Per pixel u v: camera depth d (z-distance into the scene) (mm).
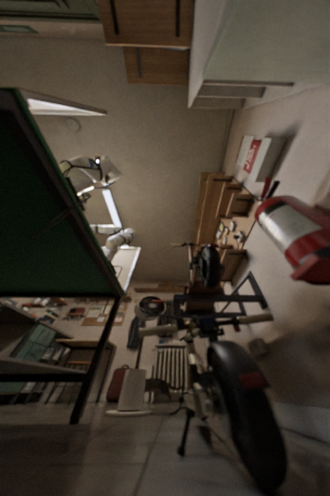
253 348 917
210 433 604
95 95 1392
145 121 1528
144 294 3409
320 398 534
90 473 321
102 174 963
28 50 1206
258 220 559
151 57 1063
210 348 485
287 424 667
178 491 264
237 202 1064
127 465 355
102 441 515
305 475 312
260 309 924
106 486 278
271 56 291
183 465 353
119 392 1986
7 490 270
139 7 713
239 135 1308
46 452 428
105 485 281
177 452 401
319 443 492
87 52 1214
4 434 597
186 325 525
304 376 601
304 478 301
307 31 217
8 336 1874
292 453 417
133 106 1447
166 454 412
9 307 1627
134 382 1134
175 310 1004
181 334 2762
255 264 994
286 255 418
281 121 772
